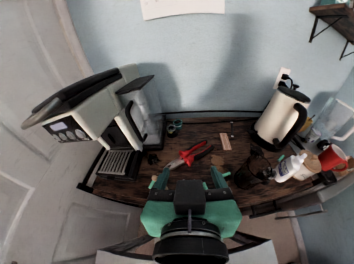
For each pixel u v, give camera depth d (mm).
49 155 216
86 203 336
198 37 263
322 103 342
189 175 287
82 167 354
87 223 307
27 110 134
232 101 453
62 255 137
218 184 142
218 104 473
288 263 316
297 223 495
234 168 285
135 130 232
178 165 292
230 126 427
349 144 208
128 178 267
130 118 206
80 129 126
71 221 239
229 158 313
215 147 352
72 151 311
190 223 64
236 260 154
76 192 300
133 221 691
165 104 488
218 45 278
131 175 258
